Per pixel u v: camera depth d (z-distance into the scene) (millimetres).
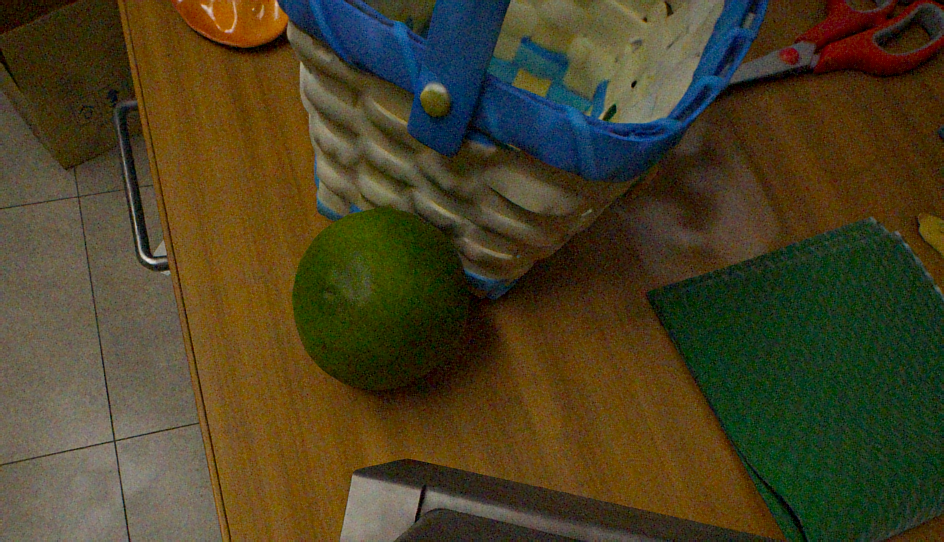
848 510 250
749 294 295
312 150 311
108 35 1157
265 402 266
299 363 273
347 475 258
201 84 320
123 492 1120
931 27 366
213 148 308
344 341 215
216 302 280
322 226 297
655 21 276
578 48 302
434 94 176
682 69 225
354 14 174
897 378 285
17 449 1132
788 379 281
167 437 1159
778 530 263
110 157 1354
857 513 251
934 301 300
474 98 174
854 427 273
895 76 357
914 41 368
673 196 318
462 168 208
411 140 207
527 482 263
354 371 225
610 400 278
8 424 1146
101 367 1195
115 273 1263
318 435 263
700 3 247
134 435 1156
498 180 204
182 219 293
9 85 1210
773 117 340
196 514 1117
